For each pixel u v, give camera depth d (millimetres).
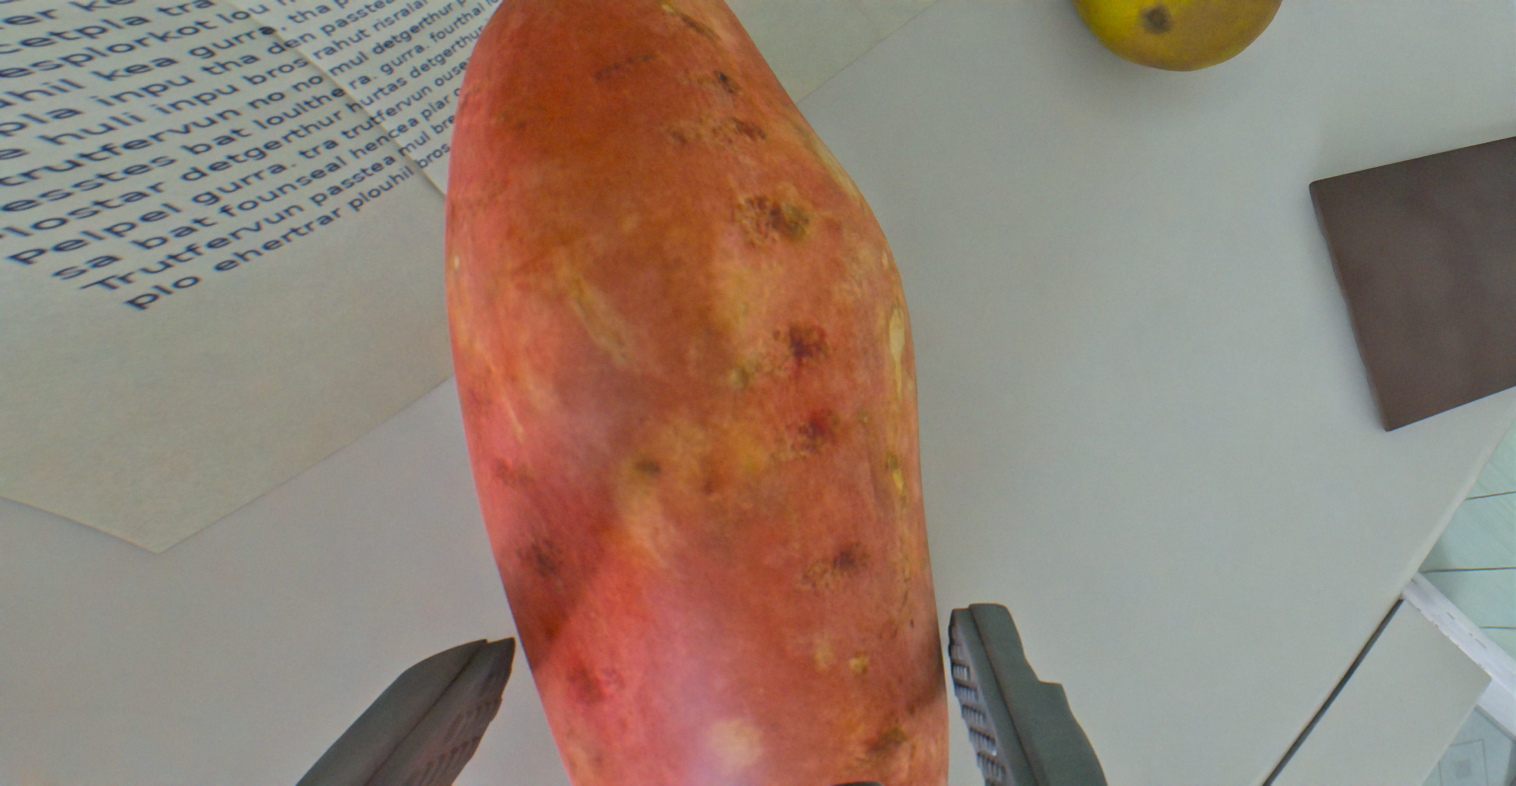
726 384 176
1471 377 318
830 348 194
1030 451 270
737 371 178
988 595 252
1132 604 264
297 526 209
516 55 190
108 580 204
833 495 188
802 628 178
